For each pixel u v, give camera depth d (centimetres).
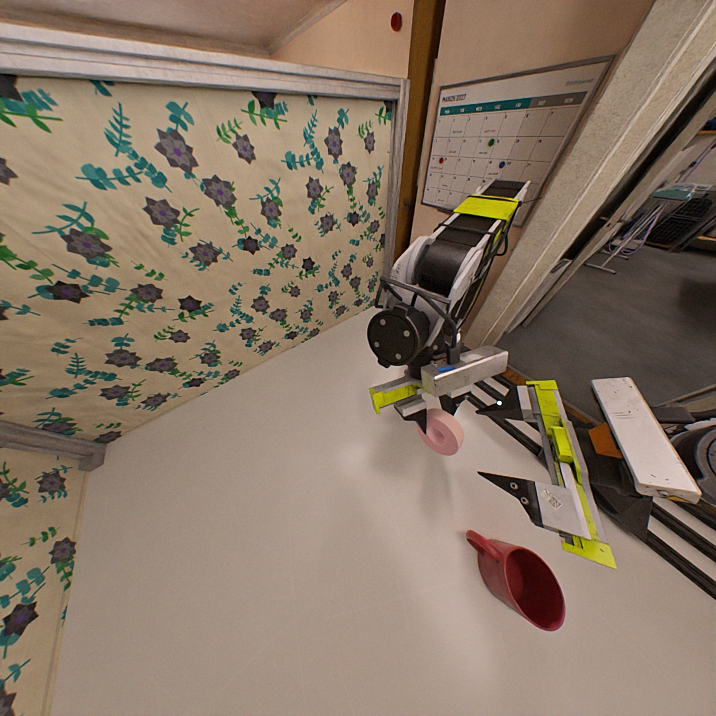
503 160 109.8
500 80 97.1
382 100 45.3
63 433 44.0
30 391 36.9
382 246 72.1
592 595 33.4
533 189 105.7
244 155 36.5
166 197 33.6
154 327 43.2
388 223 66.3
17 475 36.7
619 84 67.7
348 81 38.1
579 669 28.8
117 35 270.4
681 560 34.8
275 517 41.0
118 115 26.8
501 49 93.0
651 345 187.5
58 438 43.1
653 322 209.4
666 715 26.5
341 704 27.4
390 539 38.4
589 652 29.7
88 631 31.9
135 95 26.8
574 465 19.5
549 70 84.7
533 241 105.6
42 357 35.4
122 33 271.2
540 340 194.7
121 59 23.8
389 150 53.1
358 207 57.1
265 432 52.8
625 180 132.1
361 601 33.4
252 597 33.9
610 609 32.4
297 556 37.1
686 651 29.6
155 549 38.1
